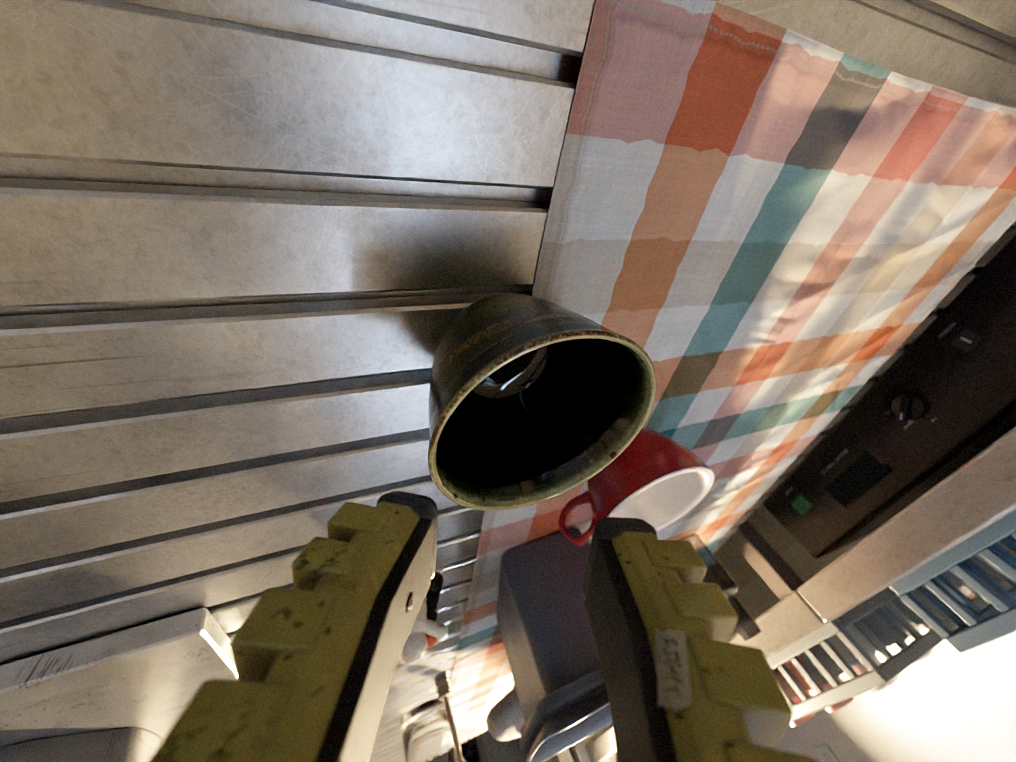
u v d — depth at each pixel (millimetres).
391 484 270
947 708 1041
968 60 217
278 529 248
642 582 73
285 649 56
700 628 65
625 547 81
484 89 141
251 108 122
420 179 153
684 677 57
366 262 164
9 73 101
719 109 179
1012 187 315
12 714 236
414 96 135
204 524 231
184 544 226
